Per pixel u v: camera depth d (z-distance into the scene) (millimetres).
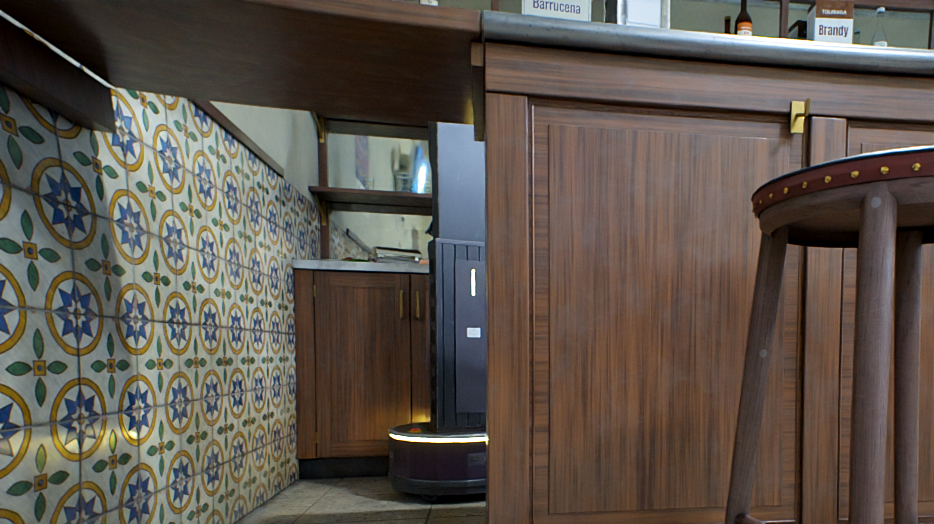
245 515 2195
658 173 1188
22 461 1204
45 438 1250
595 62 1147
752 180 1221
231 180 2096
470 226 2408
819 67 1216
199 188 1866
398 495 2496
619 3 1219
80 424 1337
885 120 1259
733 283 1223
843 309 1268
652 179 1187
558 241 1160
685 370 1212
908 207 834
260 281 2345
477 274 2409
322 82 1304
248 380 2219
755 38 1170
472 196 2408
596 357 1180
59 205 1302
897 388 1000
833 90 1230
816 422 1255
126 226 1501
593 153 1165
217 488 1967
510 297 1140
